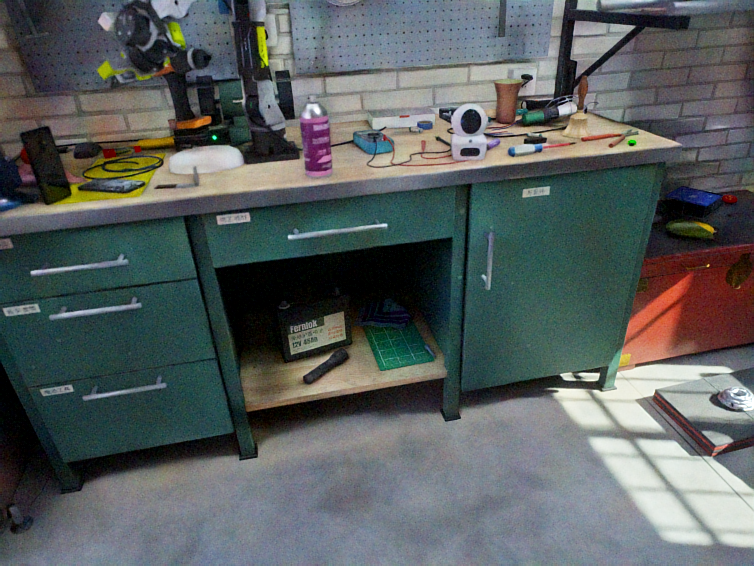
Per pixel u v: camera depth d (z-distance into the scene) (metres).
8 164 1.173
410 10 1.654
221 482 1.557
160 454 1.661
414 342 1.787
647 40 1.887
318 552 1.353
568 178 1.386
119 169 1.385
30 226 1.144
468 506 1.454
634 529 1.374
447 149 1.439
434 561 1.320
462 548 1.347
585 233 1.481
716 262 1.756
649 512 1.416
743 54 1.994
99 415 1.428
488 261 1.408
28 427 1.678
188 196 1.190
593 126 1.595
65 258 1.207
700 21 1.895
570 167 1.356
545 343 1.649
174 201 1.184
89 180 1.312
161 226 1.219
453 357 1.620
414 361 1.697
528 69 1.800
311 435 1.707
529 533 1.376
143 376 1.399
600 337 1.687
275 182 1.251
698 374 1.891
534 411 1.762
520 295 1.537
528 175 1.341
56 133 1.629
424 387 1.887
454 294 1.508
